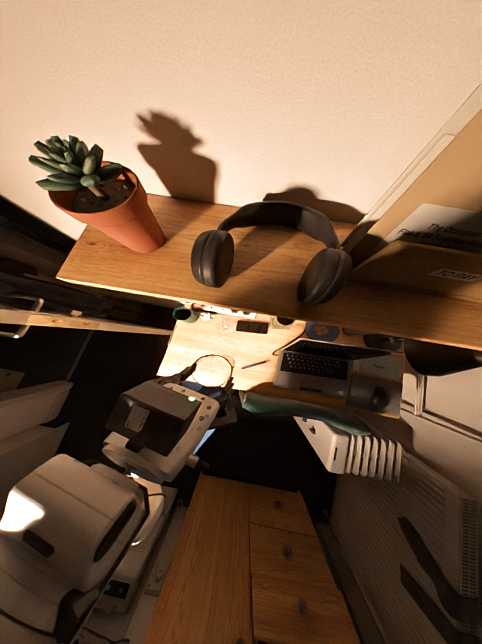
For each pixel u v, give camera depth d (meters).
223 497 1.026
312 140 0.146
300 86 0.117
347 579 0.878
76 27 0.109
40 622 0.069
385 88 0.112
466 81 0.104
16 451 0.983
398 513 0.726
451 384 0.743
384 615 0.673
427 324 0.196
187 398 0.143
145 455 0.140
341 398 0.640
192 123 0.149
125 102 0.142
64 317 0.479
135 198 0.142
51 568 0.078
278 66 0.110
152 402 0.125
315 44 0.100
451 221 0.130
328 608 0.637
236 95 0.127
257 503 1.025
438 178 0.109
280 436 1.265
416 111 0.120
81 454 1.233
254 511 0.974
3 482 0.965
